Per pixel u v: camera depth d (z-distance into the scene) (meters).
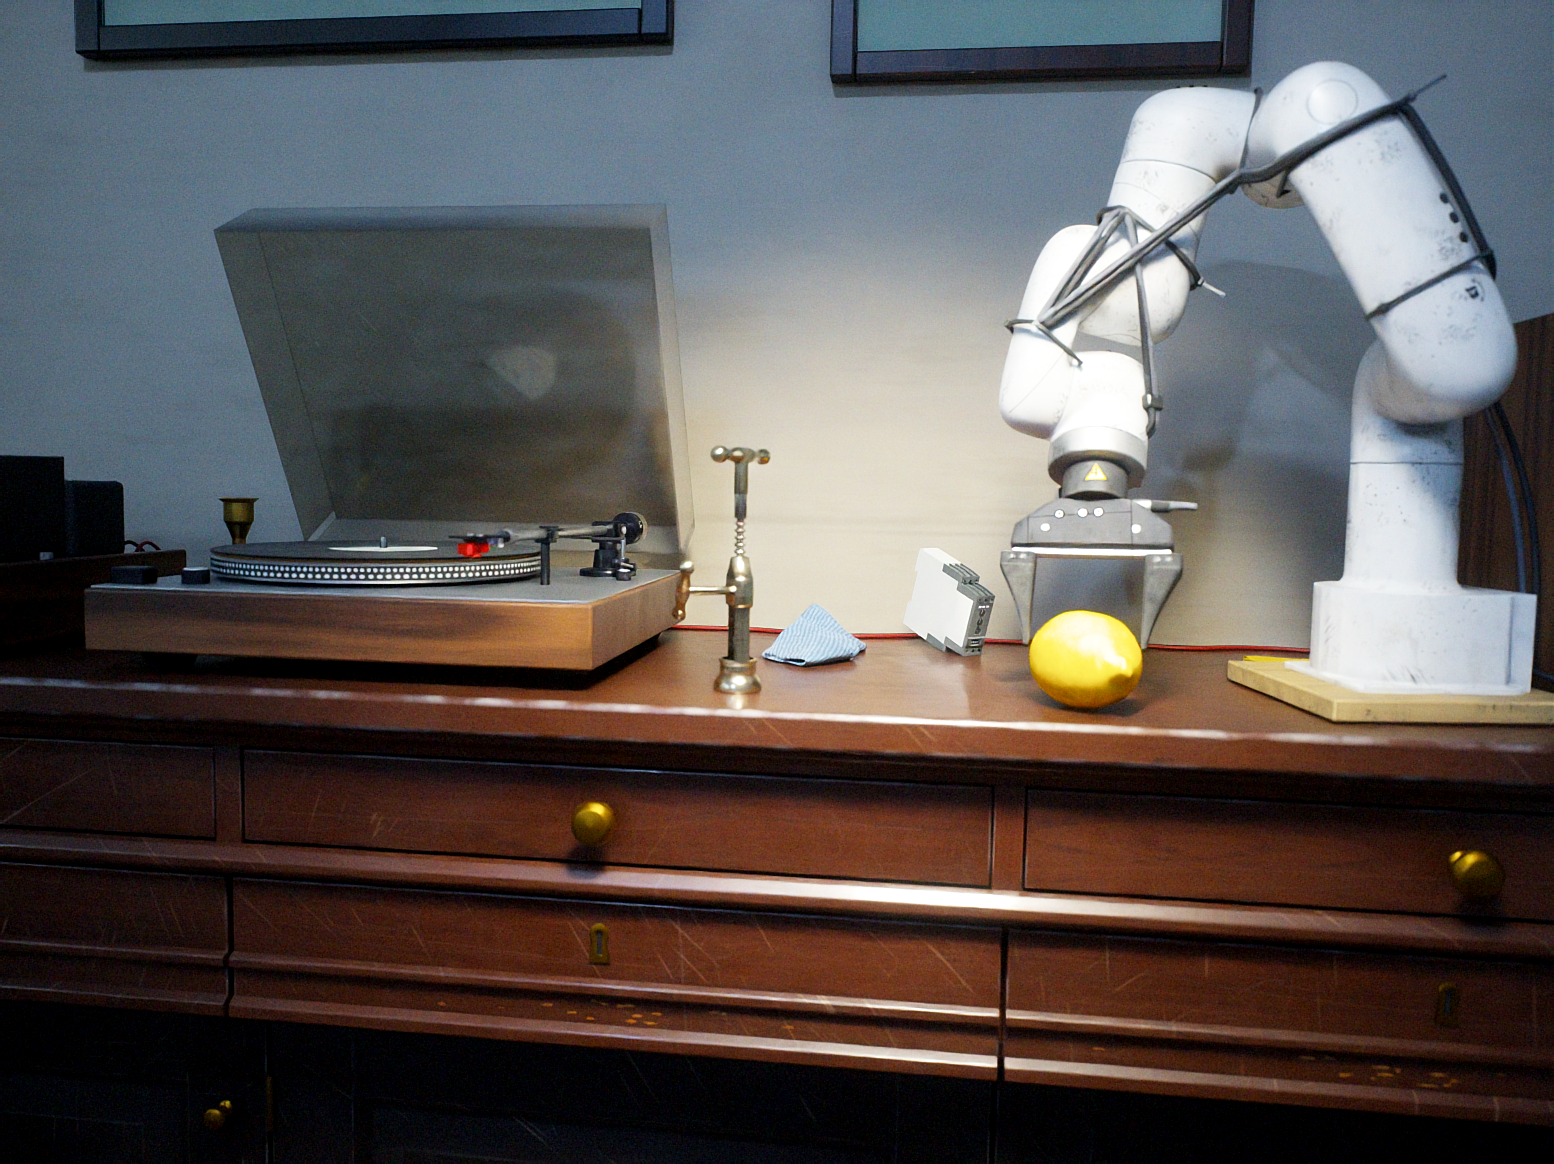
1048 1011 0.884
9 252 1.460
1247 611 1.297
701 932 0.915
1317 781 0.827
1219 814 0.859
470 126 1.372
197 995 0.973
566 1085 0.998
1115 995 0.877
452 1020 0.942
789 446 1.350
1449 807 0.848
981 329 1.313
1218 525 1.295
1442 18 1.230
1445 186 1.241
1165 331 0.959
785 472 1.353
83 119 1.434
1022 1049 0.889
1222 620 1.301
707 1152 0.992
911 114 1.307
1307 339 1.269
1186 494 1.297
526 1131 1.012
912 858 0.890
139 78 1.421
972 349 1.316
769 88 1.325
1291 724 0.854
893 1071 0.896
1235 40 1.235
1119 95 1.277
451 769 0.934
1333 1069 0.860
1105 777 0.854
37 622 1.065
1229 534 1.294
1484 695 0.888
